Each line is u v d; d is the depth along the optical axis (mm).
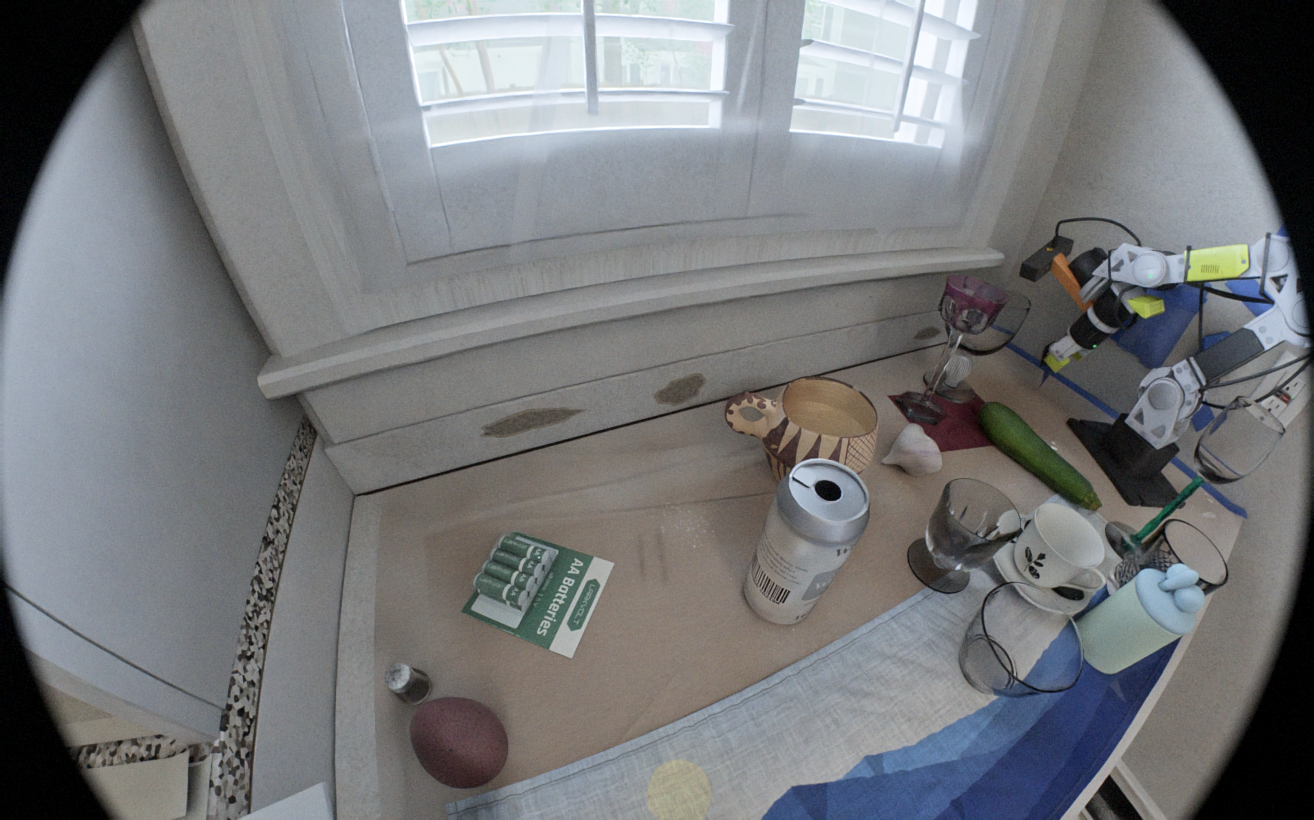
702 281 428
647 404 543
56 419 116
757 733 281
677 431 538
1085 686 276
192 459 209
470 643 333
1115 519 412
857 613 353
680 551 406
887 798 240
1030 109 449
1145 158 428
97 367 143
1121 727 243
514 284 379
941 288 630
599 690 308
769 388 615
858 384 622
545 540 414
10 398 93
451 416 442
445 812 236
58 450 115
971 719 273
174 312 209
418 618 346
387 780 247
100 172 142
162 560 166
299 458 350
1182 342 456
